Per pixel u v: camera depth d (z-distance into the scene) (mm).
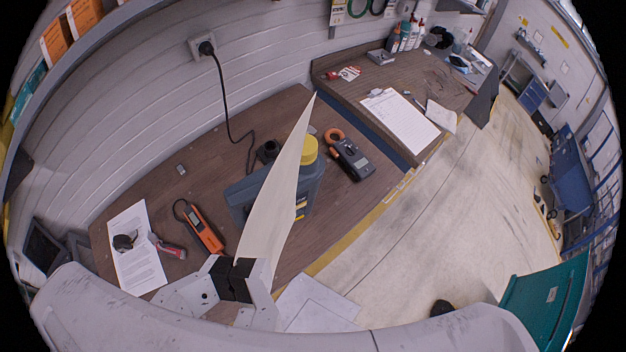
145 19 276
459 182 1684
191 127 635
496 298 1131
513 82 2750
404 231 1447
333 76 814
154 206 545
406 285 1253
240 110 747
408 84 870
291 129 710
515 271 1234
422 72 948
